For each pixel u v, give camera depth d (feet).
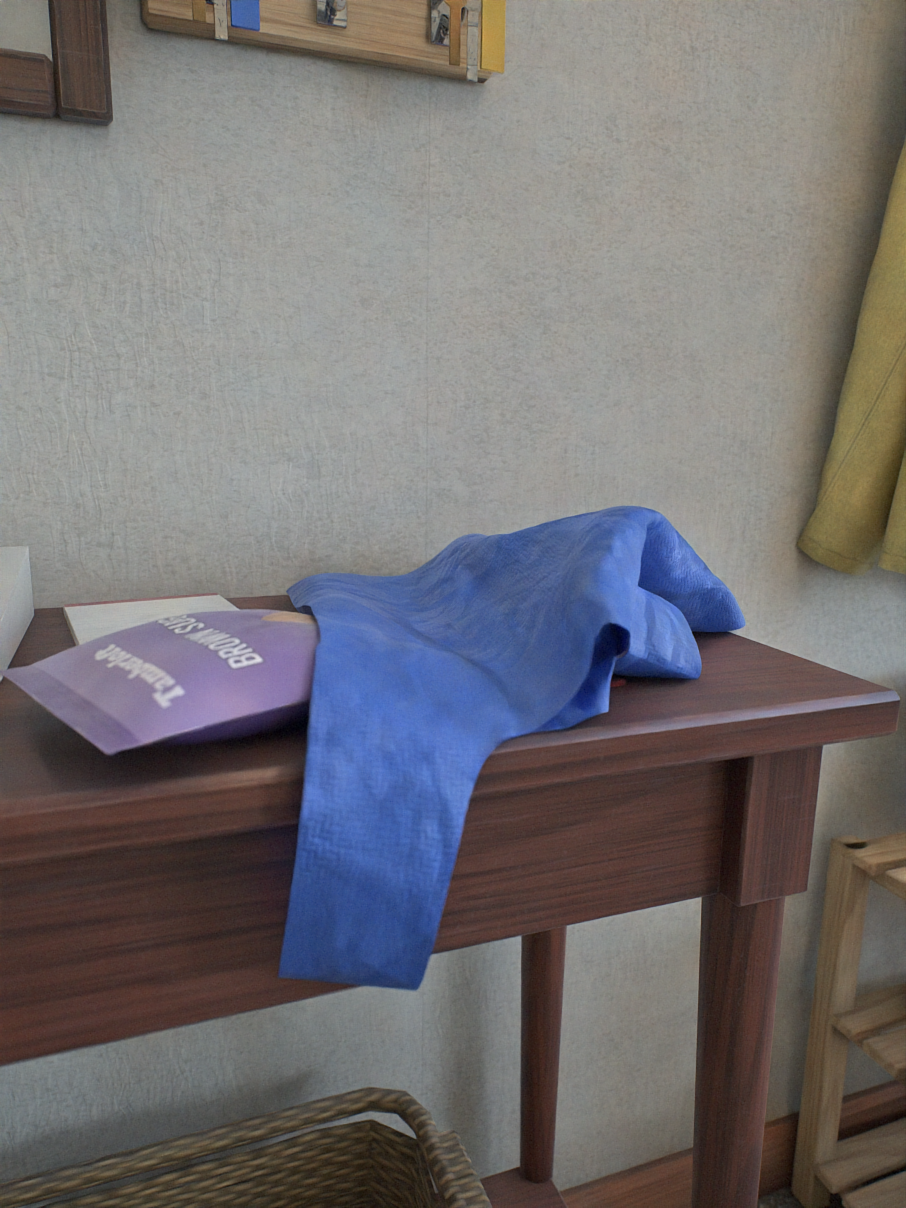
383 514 2.314
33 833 0.985
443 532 2.385
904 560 2.580
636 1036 3.024
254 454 2.163
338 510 2.268
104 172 1.924
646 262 2.440
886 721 1.438
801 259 2.621
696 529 2.683
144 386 2.041
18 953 1.080
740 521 2.737
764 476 2.735
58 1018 1.115
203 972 1.174
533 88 2.227
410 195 2.171
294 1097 2.580
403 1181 2.307
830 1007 3.122
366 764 1.088
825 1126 3.227
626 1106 3.075
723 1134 1.662
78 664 1.198
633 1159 3.141
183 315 2.040
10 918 1.068
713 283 2.530
